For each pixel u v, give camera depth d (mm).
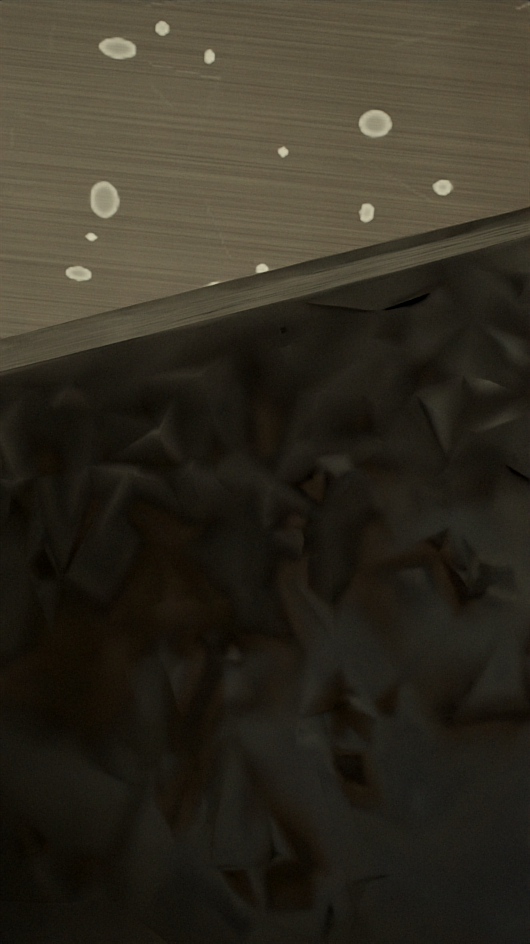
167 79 257
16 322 288
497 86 255
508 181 266
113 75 257
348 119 260
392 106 258
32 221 275
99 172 268
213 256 278
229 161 266
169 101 260
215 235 275
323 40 252
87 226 275
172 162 267
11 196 272
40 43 254
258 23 250
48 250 278
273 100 259
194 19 250
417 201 269
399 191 268
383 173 266
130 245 277
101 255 279
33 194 272
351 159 265
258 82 257
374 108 259
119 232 276
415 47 252
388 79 255
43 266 281
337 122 261
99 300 285
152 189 270
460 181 266
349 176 267
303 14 249
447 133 261
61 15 251
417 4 247
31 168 268
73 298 285
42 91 259
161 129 263
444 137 261
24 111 262
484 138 261
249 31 251
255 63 255
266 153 265
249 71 256
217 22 251
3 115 262
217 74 256
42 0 250
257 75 256
